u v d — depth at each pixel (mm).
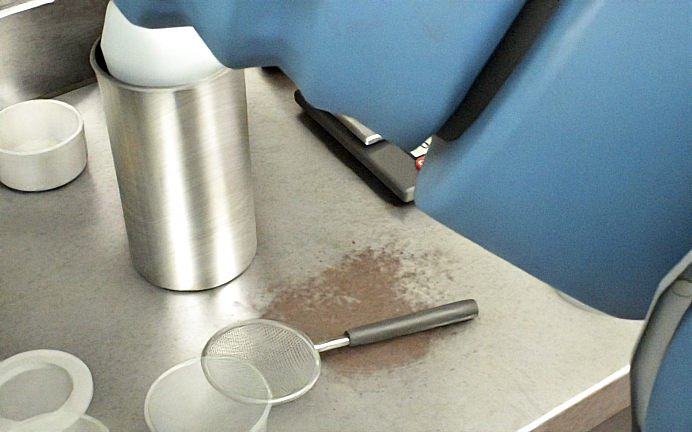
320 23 252
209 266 906
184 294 919
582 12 226
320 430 807
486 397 826
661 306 255
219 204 876
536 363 851
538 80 232
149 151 836
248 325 855
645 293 277
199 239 887
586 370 844
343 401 827
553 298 904
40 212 1005
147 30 790
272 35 265
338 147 1068
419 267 936
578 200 247
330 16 249
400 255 948
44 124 1074
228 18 259
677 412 232
